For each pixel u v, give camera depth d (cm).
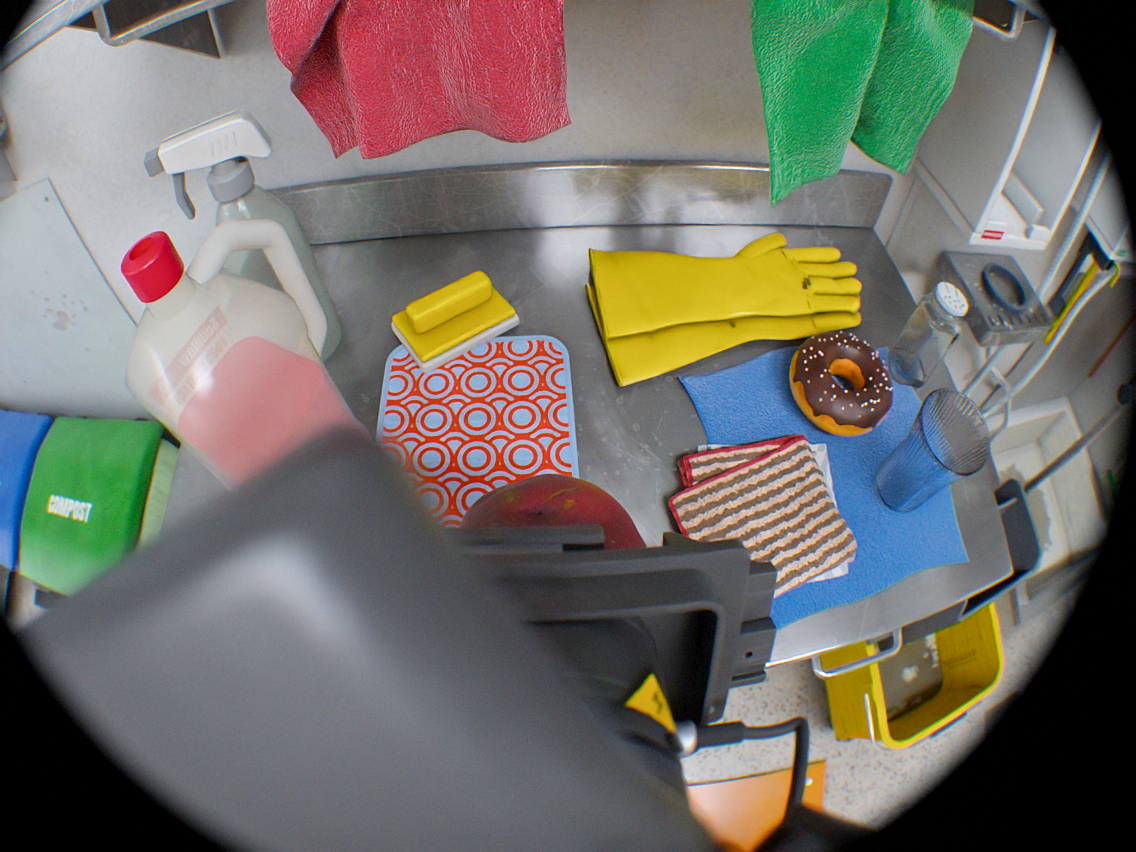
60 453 70.9
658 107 50.7
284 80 45.7
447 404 46.3
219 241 27.8
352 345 51.1
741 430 43.9
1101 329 83.4
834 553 33.6
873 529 37.0
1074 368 97.7
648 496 40.9
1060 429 110.3
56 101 40.0
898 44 23.2
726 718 95.6
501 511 19.9
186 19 34.4
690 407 45.7
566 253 57.8
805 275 52.1
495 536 15.2
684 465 41.3
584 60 46.7
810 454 40.7
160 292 23.9
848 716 76.4
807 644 32.0
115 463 70.5
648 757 7.6
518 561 13.6
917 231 62.7
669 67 47.2
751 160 55.5
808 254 54.5
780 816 74.6
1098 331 84.0
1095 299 73.6
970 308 58.9
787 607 34.0
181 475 42.1
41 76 36.5
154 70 41.4
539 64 25.4
